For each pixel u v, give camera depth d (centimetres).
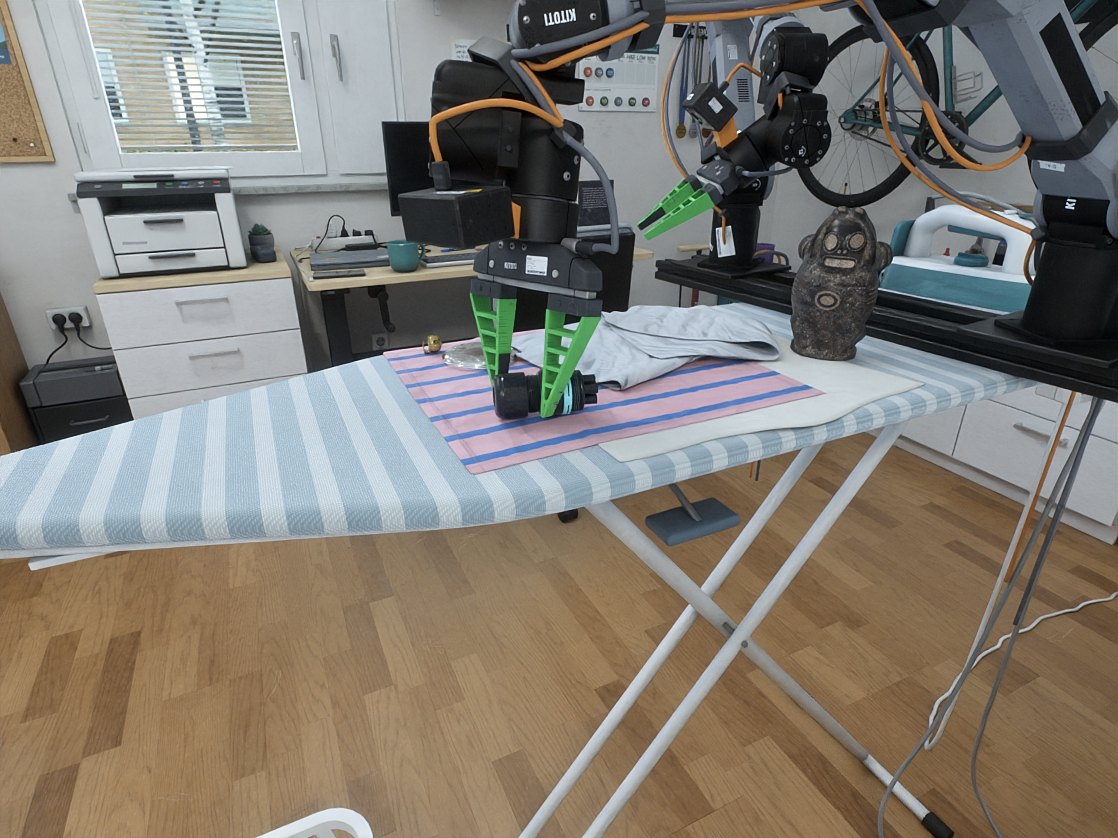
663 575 74.5
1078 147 50.6
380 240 254.7
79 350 223.9
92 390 208.6
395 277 189.9
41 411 204.5
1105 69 200.8
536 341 70.2
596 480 42.7
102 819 111.6
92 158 207.3
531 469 43.8
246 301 192.6
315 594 166.5
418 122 226.0
